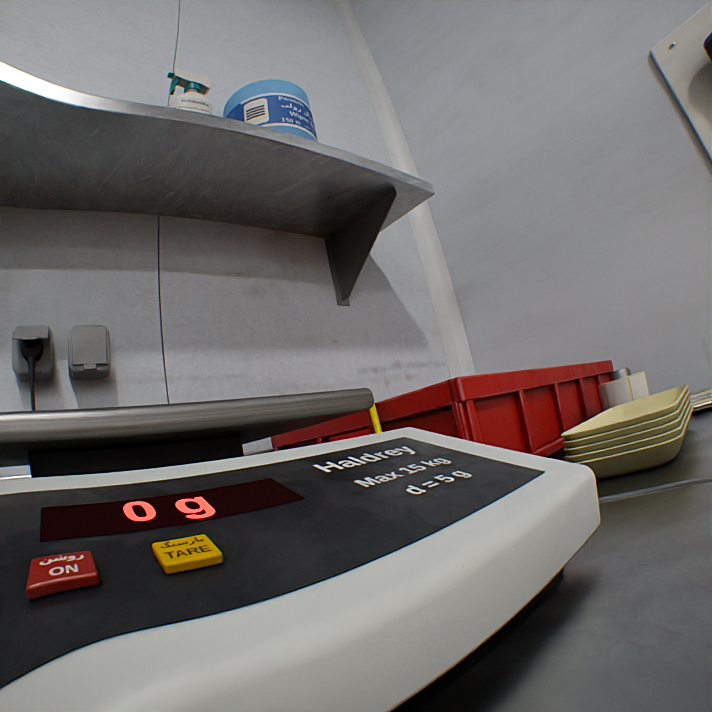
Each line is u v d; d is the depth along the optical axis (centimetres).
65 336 55.9
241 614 7.2
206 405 19.5
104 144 48.4
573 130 85.1
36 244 54.6
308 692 6.1
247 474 15.9
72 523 9.4
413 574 9.2
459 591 9.3
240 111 68.9
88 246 61.6
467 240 114.0
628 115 73.0
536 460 18.3
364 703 6.7
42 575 6.3
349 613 7.7
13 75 35.6
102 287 62.1
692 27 62.3
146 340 65.5
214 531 10.8
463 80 109.2
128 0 78.3
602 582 12.9
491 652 10.7
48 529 8.7
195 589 7.8
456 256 117.3
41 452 17.4
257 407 21.2
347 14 149.3
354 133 120.6
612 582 12.5
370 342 98.5
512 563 11.0
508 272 104.6
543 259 96.6
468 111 109.5
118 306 63.5
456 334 117.0
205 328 73.3
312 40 126.2
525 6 88.4
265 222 85.3
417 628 8.2
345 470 17.0
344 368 91.3
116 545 8.9
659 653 8.0
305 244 94.3
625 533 16.9
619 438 28.3
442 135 117.9
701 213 64.0
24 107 37.6
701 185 63.4
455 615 9.0
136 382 62.5
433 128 120.4
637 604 10.3
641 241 76.0
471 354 114.6
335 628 7.2
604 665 8.1
